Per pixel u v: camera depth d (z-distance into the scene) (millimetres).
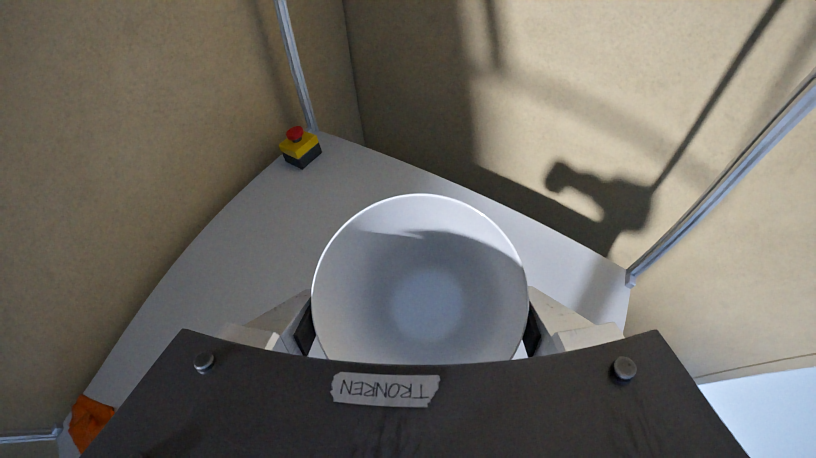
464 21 458
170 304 380
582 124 479
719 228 349
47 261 187
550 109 505
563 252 426
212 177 510
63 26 111
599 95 406
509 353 83
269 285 410
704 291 462
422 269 179
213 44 350
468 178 825
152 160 353
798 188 164
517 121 581
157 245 425
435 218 120
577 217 665
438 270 177
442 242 153
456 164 811
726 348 473
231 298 395
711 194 189
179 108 361
